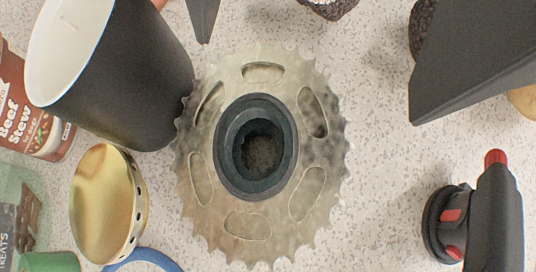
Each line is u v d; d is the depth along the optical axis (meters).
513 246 0.072
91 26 0.109
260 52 0.155
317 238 0.164
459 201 0.121
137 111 0.133
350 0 0.160
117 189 0.161
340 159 0.134
